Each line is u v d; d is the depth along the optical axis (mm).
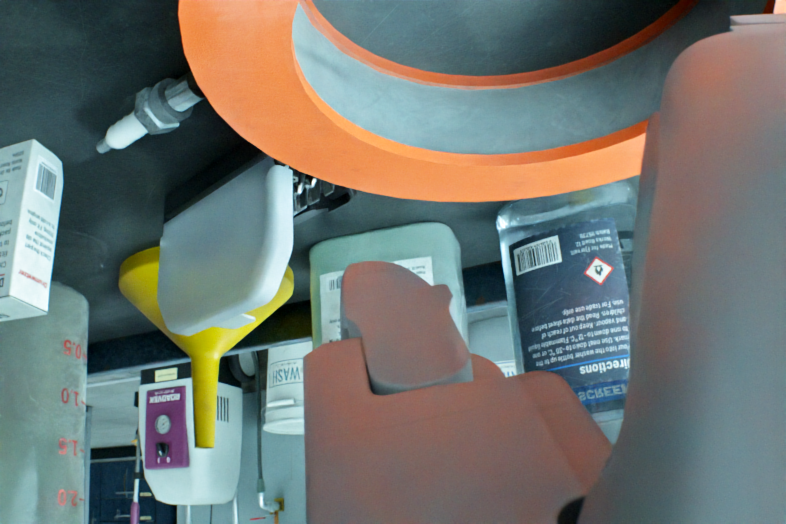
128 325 668
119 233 470
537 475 54
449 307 87
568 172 324
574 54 320
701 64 50
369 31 298
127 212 442
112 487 5344
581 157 312
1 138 347
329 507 54
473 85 331
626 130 300
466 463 57
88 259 509
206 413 510
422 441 61
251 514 2563
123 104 332
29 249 337
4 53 285
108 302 601
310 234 495
